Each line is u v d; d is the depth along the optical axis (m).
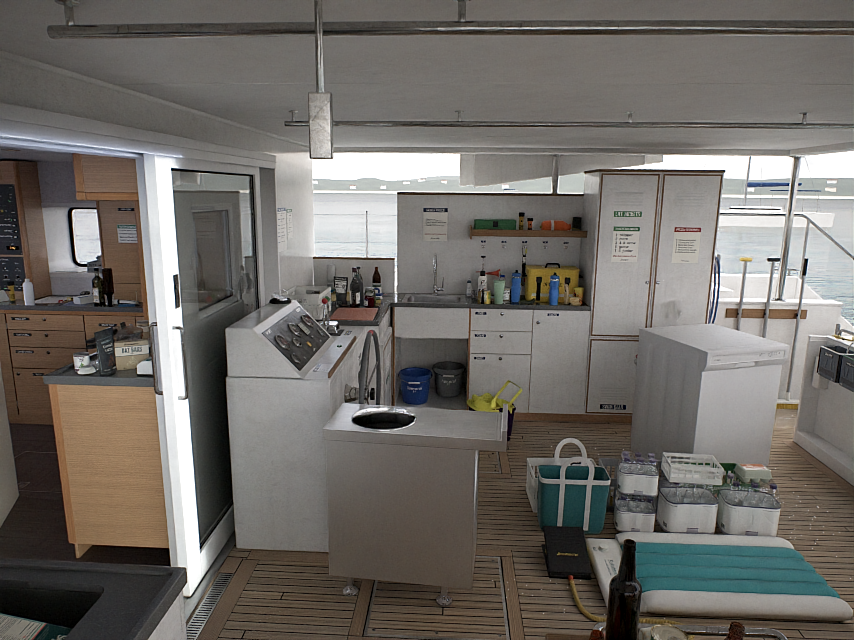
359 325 4.005
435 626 2.532
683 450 3.774
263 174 3.723
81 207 5.214
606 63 1.681
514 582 2.823
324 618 2.573
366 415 2.761
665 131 3.504
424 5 1.172
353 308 4.437
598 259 4.520
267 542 3.051
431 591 2.755
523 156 5.082
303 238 4.864
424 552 2.586
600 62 1.669
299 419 2.903
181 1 1.155
